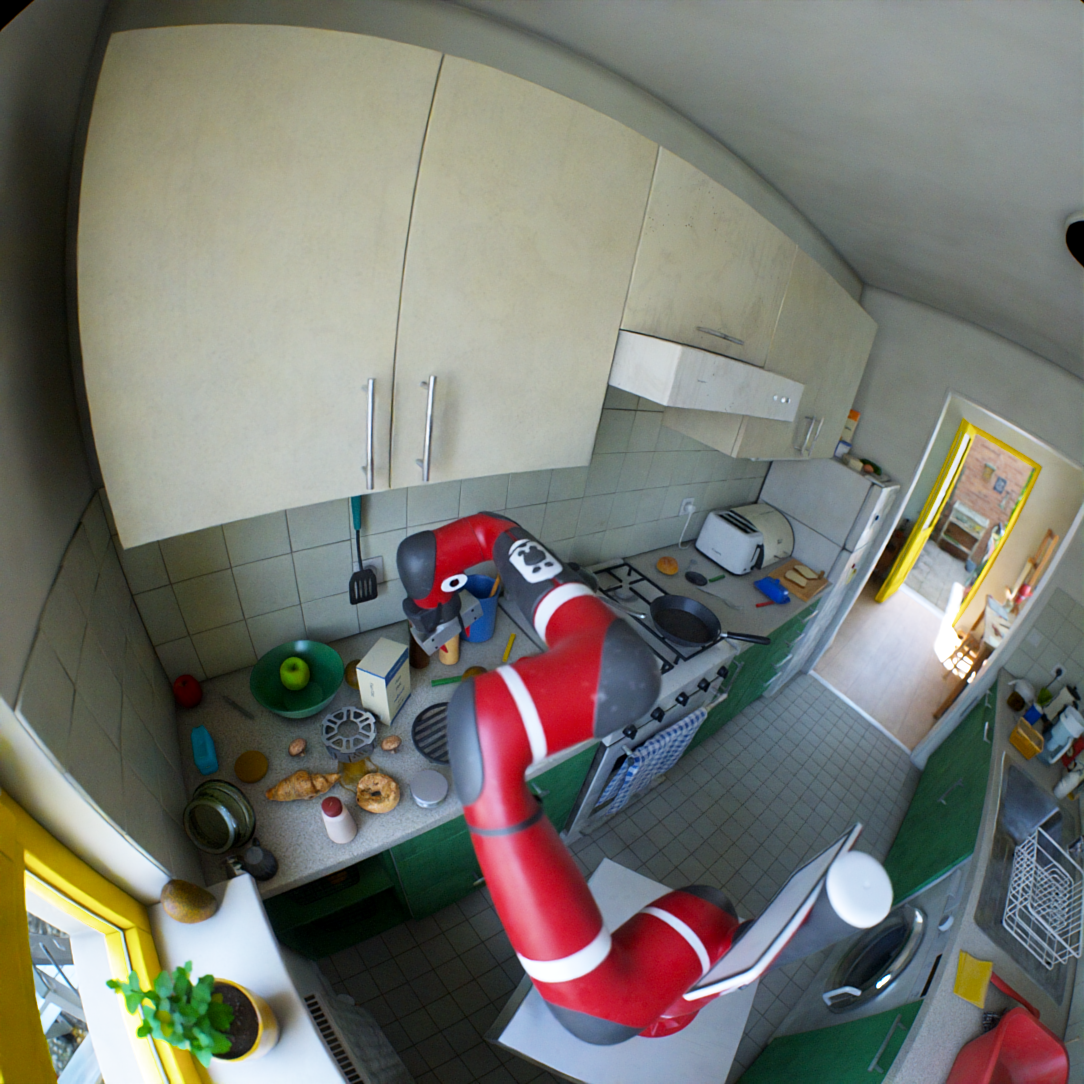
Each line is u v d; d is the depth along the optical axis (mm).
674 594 1672
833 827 1895
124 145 171
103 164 170
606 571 1662
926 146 449
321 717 965
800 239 1331
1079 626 1344
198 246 318
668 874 1651
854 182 795
